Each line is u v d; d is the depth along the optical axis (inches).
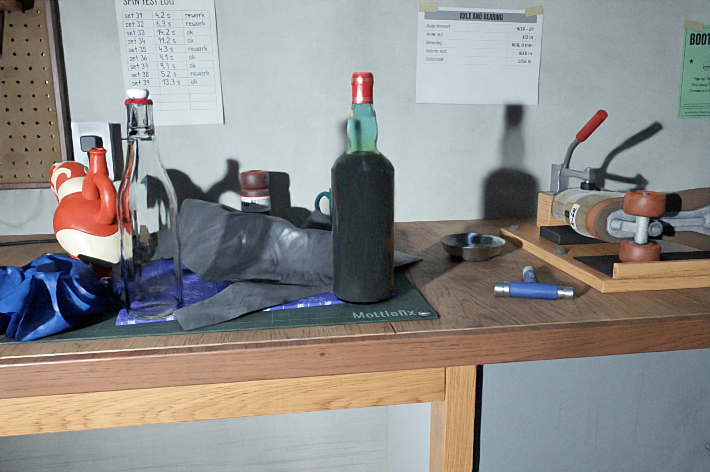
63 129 44.45
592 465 31.58
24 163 44.68
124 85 45.35
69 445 50.85
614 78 51.33
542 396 30.21
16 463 50.47
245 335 25.50
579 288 31.90
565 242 38.92
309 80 47.48
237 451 53.35
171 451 52.38
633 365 30.65
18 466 50.55
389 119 49.12
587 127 38.85
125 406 26.31
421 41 48.06
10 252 40.69
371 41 47.57
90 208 32.70
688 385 31.43
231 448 53.20
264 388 27.14
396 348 25.14
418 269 35.84
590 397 30.66
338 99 48.14
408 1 47.35
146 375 23.72
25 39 42.93
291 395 27.41
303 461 54.57
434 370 28.26
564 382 30.23
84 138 43.43
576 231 38.04
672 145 53.50
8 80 43.32
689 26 51.23
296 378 27.27
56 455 50.86
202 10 45.08
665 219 35.13
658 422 31.64
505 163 51.46
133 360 23.51
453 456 29.42
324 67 47.44
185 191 47.84
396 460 51.05
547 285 29.84
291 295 29.05
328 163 49.12
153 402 26.47
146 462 52.24
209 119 46.74
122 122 46.01
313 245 33.69
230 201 48.55
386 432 55.24
